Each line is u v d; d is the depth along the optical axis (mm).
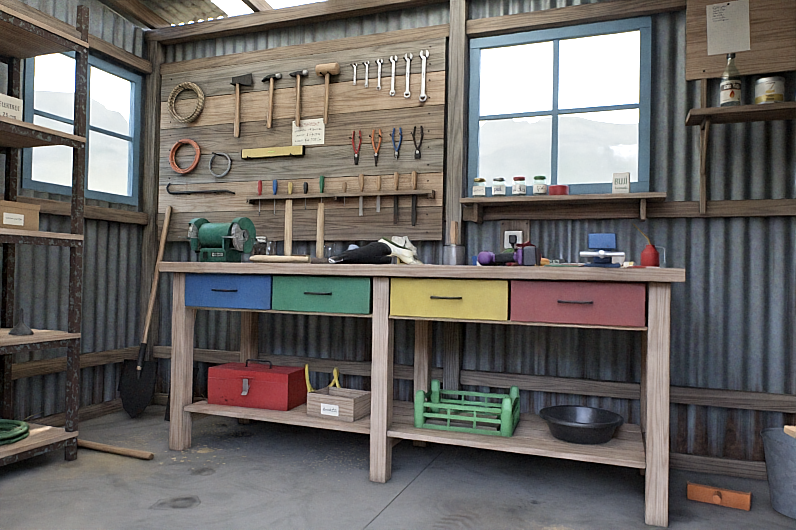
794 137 2465
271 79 3257
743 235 2514
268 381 2654
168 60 3659
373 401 2341
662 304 1971
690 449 2586
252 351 3193
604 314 2027
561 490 2279
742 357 2506
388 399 2339
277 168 3263
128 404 3289
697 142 2595
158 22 3619
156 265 3422
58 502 2068
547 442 2207
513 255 2176
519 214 2804
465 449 2793
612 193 2576
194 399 3489
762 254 2486
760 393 2437
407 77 2982
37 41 2496
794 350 2449
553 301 2089
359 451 2729
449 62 2913
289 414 2566
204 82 3455
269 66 3295
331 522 1945
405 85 3000
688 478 2445
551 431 2278
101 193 3305
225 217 3381
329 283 2410
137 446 2740
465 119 2927
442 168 2920
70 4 3129
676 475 2479
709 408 2563
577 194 2723
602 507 2117
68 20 3120
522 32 2881
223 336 3475
